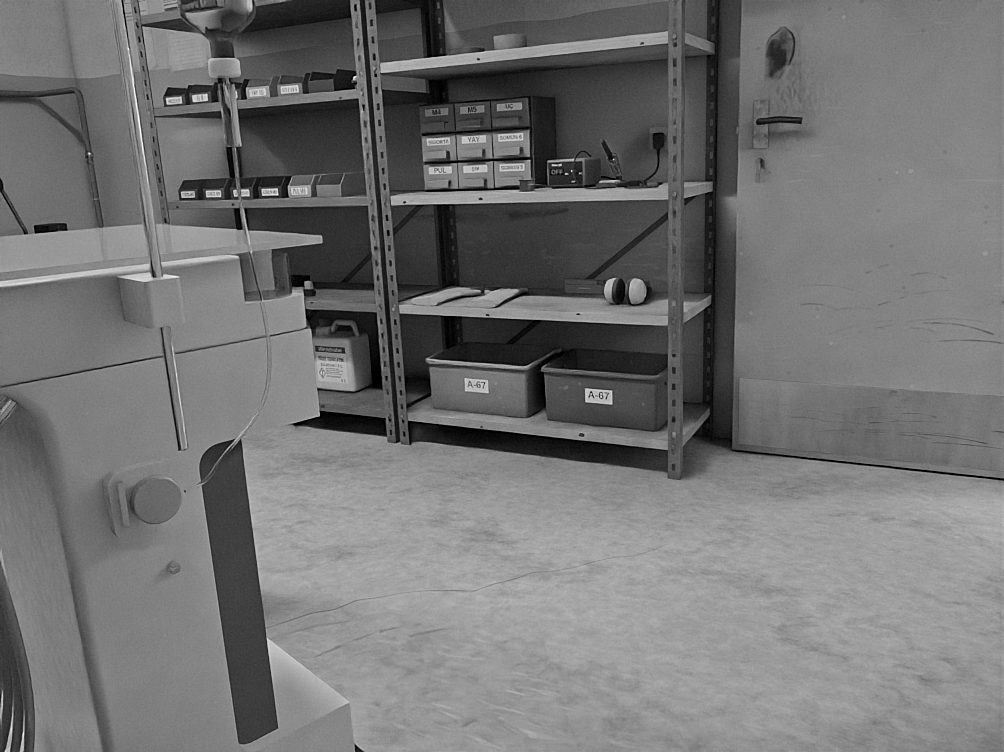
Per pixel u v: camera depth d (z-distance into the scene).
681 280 2.441
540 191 2.596
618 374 2.652
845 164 2.440
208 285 0.928
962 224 2.347
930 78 2.297
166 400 0.916
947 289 2.402
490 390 2.889
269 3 2.831
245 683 1.059
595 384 2.707
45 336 0.826
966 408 2.454
